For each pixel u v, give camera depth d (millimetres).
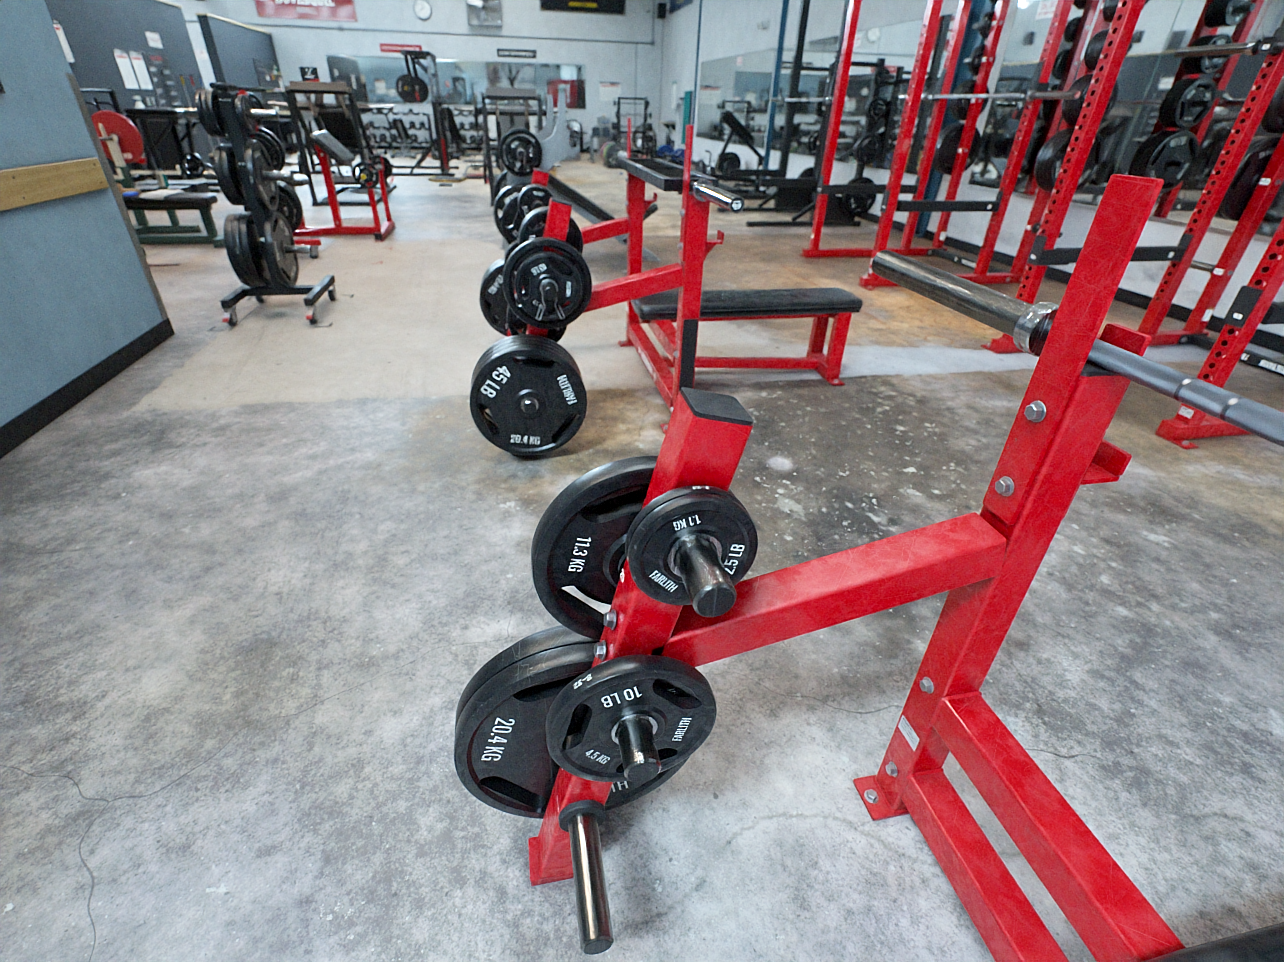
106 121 5849
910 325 4219
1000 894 1021
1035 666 1626
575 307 2309
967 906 1058
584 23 16928
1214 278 3827
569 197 5394
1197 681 1596
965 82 5635
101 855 1166
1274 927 736
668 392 2787
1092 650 1680
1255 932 731
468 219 7534
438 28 16368
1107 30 4326
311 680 1528
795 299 3073
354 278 4936
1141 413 3048
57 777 1296
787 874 1168
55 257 2785
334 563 1913
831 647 1665
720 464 716
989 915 1005
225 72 12912
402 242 6224
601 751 864
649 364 3138
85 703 1454
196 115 3486
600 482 803
